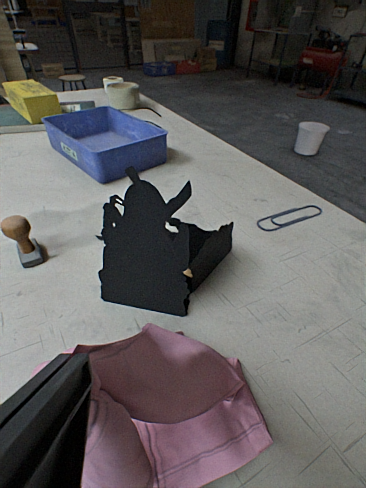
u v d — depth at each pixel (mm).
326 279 376
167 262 277
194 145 712
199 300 346
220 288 361
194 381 203
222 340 305
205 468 213
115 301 335
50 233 436
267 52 5630
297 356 293
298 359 291
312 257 408
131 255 282
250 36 5859
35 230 441
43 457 63
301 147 2730
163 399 155
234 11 5818
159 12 5426
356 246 429
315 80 4964
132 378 130
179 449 215
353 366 286
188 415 204
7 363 281
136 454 140
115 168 546
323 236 446
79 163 581
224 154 674
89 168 551
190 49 5892
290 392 266
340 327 320
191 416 211
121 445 122
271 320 326
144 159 580
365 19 4035
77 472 79
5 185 543
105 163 525
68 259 394
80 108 860
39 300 340
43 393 73
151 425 219
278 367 284
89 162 536
